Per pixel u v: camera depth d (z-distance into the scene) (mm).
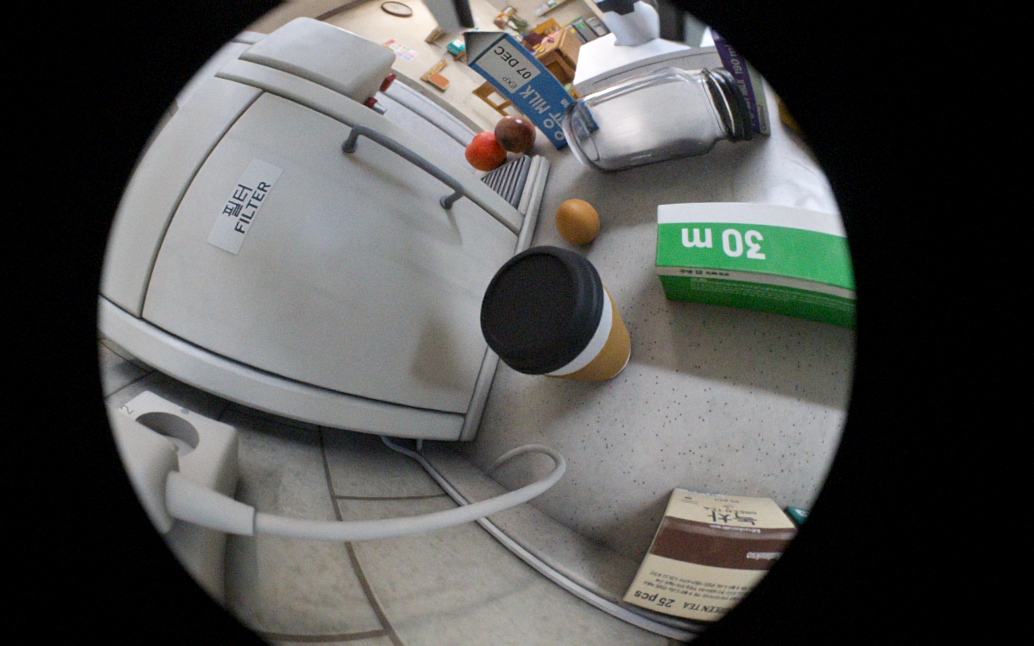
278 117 98
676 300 137
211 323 97
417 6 816
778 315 74
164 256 64
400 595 61
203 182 74
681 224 105
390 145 135
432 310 204
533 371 106
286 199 122
